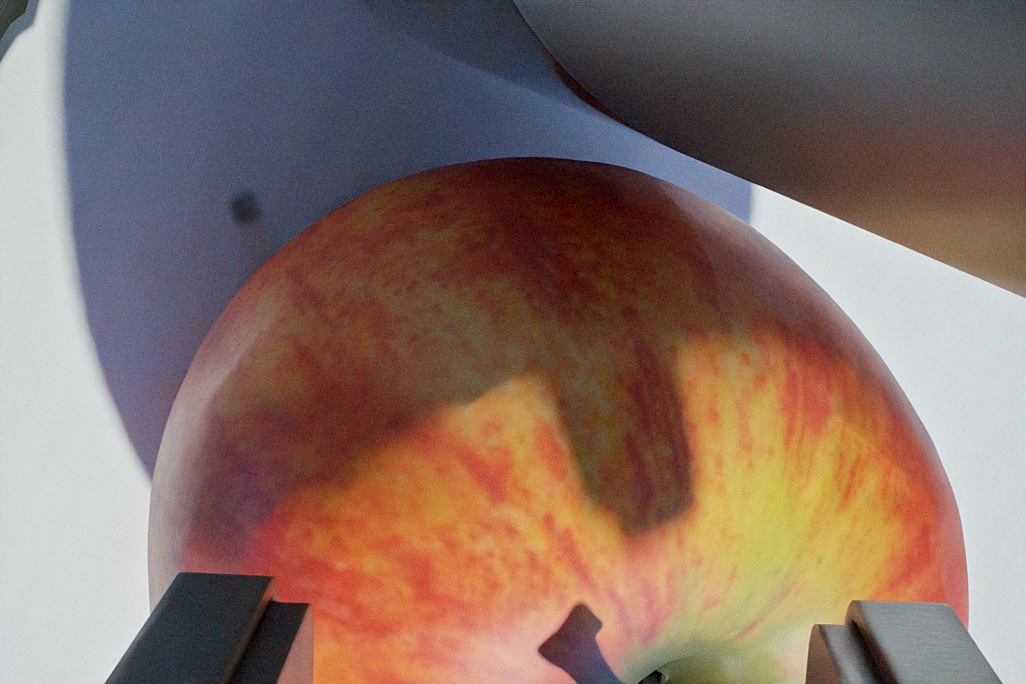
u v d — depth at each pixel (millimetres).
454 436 132
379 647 131
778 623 140
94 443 182
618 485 131
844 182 88
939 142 72
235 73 178
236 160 180
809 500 137
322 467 135
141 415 183
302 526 134
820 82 80
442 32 155
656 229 143
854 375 145
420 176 157
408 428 133
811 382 140
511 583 130
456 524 130
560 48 119
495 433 131
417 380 134
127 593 187
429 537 130
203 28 177
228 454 141
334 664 133
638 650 135
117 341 181
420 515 131
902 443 147
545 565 130
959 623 102
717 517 133
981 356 206
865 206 90
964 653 97
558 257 139
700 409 134
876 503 142
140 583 187
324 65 180
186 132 178
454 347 135
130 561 186
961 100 68
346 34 180
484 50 145
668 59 98
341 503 133
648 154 191
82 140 176
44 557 184
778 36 81
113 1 174
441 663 131
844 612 141
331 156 183
